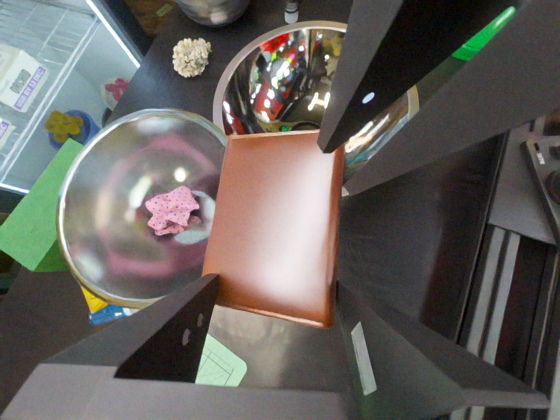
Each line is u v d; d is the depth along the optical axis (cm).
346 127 9.6
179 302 9.2
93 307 38.5
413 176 42.9
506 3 6.8
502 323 36.7
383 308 9.7
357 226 41.9
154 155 40.8
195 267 38.1
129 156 38.8
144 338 6.3
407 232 40.9
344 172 39.3
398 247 40.5
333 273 13.1
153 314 8.0
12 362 42.0
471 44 44.6
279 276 13.6
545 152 36.3
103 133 34.2
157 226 41.8
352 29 6.2
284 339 39.0
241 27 53.9
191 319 9.8
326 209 13.7
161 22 106.8
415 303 38.4
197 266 38.1
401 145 6.5
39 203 39.5
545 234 34.7
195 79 51.9
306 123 47.1
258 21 53.8
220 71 51.7
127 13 67.8
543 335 34.5
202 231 43.9
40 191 40.0
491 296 34.7
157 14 107.9
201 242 43.2
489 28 42.2
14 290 45.0
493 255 35.2
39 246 37.8
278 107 46.4
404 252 40.2
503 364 35.5
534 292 37.2
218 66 52.1
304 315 12.7
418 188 42.4
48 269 39.3
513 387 5.1
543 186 35.2
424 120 5.5
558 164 35.7
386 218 41.7
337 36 39.2
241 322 40.1
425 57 7.4
